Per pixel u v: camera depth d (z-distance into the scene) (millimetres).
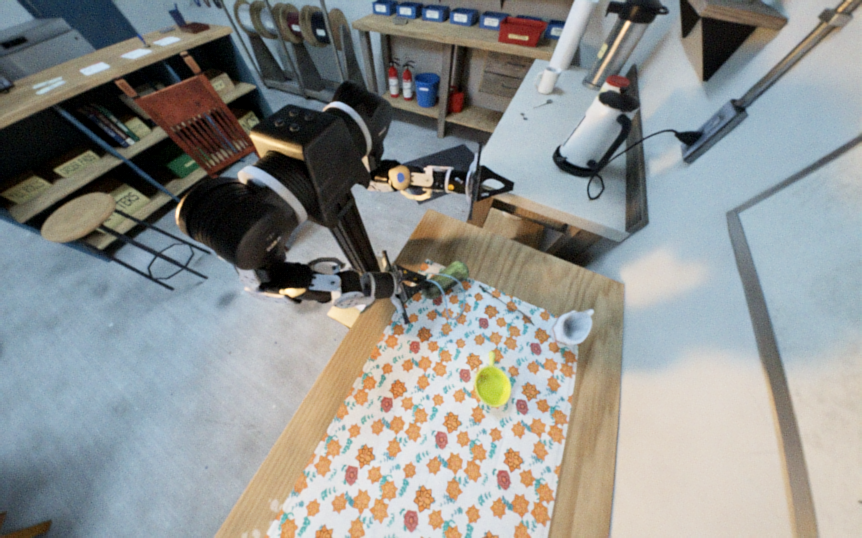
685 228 461
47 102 1122
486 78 1757
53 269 1591
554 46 1488
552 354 483
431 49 2135
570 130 906
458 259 614
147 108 977
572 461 388
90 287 1510
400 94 2466
